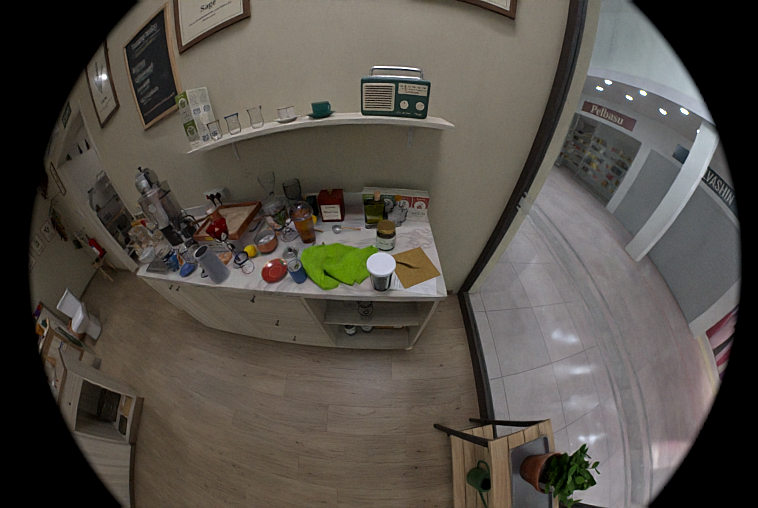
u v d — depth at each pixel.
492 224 1.048
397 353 1.305
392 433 0.933
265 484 0.585
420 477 0.729
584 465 0.149
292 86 0.503
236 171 0.750
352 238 0.776
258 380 1.071
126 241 1.578
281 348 1.260
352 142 0.712
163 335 1.091
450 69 0.469
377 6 0.294
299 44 0.379
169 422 0.620
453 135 0.677
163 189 0.531
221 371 1.049
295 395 1.048
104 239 0.912
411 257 0.706
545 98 0.470
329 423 0.952
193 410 0.776
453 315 1.519
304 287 0.609
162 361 0.930
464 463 0.609
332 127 0.655
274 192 0.874
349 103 0.584
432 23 0.337
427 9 0.296
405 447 0.871
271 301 0.705
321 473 0.718
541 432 0.387
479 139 0.677
